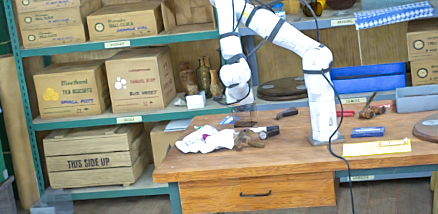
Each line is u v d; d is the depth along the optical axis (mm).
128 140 5657
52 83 5669
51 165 5765
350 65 5737
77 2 5484
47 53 5550
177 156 3688
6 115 5750
